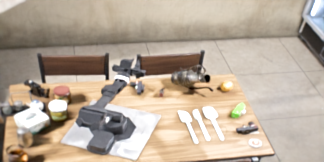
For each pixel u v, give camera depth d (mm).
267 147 2145
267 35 4171
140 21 3778
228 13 3872
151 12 3721
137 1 3604
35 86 2265
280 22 4064
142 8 3671
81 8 3563
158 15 3759
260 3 3840
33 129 2070
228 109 2350
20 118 2076
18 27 3602
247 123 2273
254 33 4122
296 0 3880
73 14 3597
